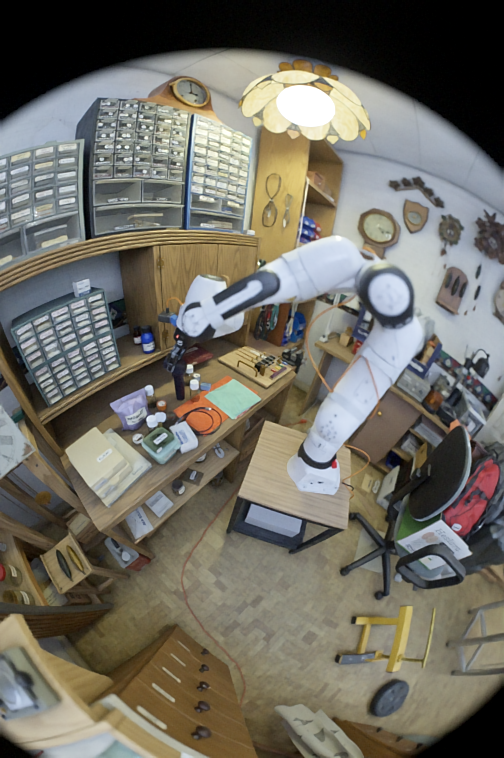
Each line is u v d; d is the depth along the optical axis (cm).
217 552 106.6
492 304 44.2
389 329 29.0
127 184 30.4
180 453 68.4
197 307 41.9
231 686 38.2
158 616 79.3
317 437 59.9
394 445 129.6
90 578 86.2
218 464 101.6
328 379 180.1
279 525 95.1
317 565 101.7
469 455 38.7
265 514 98.7
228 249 65.1
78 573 55.0
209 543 109.7
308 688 49.3
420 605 71.0
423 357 89.1
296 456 73.0
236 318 49.7
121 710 9.0
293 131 23.7
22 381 48.6
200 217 63.2
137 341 76.7
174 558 102.2
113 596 82.4
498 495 48.3
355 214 79.3
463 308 64.8
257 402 86.9
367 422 134.1
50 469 47.7
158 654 35.4
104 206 29.5
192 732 9.8
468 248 37.1
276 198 68.7
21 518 82.2
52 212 22.8
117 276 66.6
